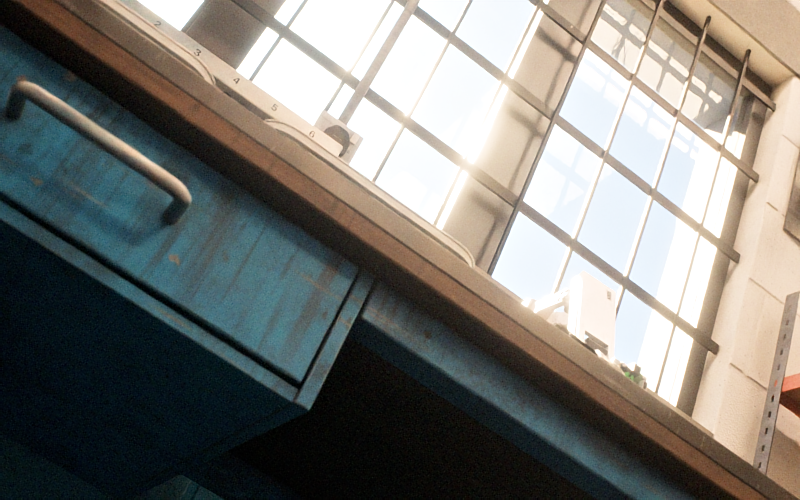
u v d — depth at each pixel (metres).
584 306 1.105
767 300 2.041
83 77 0.696
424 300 0.755
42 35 0.675
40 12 0.662
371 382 0.917
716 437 1.831
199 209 0.698
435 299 0.747
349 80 1.759
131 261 0.659
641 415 0.794
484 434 0.909
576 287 1.146
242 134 0.705
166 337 0.682
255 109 1.350
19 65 0.671
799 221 2.177
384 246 0.731
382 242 0.731
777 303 2.059
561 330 0.816
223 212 0.707
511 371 0.784
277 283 0.707
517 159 1.939
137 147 0.692
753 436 1.879
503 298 0.767
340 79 1.753
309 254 0.729
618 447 0.809
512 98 1.994
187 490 1.322
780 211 2.176
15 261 0.682
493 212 1.859
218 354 0.672
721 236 2.157
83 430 0.974
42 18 0.661
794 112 2.336
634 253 1.942
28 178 0.645
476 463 0.971
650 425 0.795
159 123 0.705
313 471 1.195
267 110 1.349
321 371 0.701
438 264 0.748
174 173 0.699
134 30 0.692
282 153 0.715
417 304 0.765
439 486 1.064
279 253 0.717
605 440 0.805
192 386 0.742
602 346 1.084
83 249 0.653
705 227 2.088
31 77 0.672
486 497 1.034
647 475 0.813
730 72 2.334
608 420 0.791
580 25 2.180
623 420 0.784
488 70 1.939
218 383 0.714
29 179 0.645
